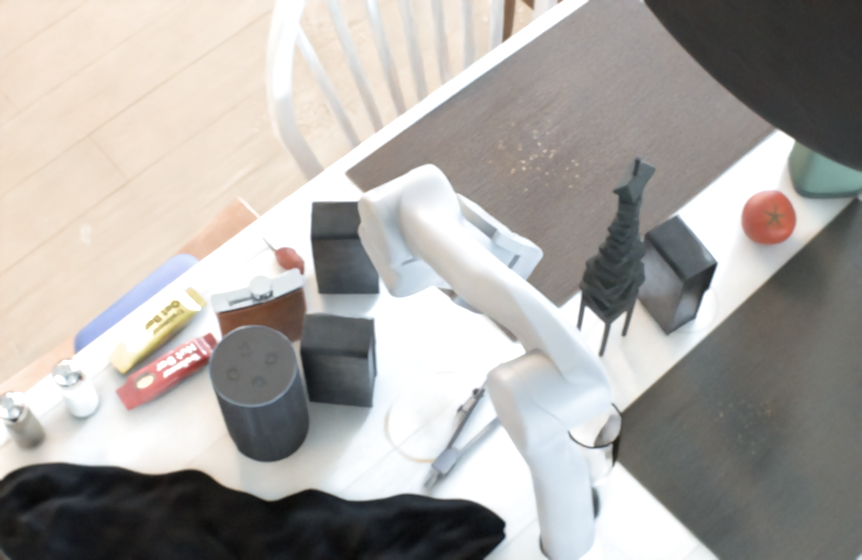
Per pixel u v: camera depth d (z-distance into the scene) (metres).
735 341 1.556
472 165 1.669
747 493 1.470
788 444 1.496
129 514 1.428
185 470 1.470
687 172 1.663
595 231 1.624
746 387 1.529
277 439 1.445
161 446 1.503
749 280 1.595
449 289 1.376
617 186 1.283
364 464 1.493
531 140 1.686
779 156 1.676
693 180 1.658
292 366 1.385
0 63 2.697
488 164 1.669
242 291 1.460
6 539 1.422
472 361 1.550
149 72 2.678
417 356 1.553
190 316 1.562
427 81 2.660
